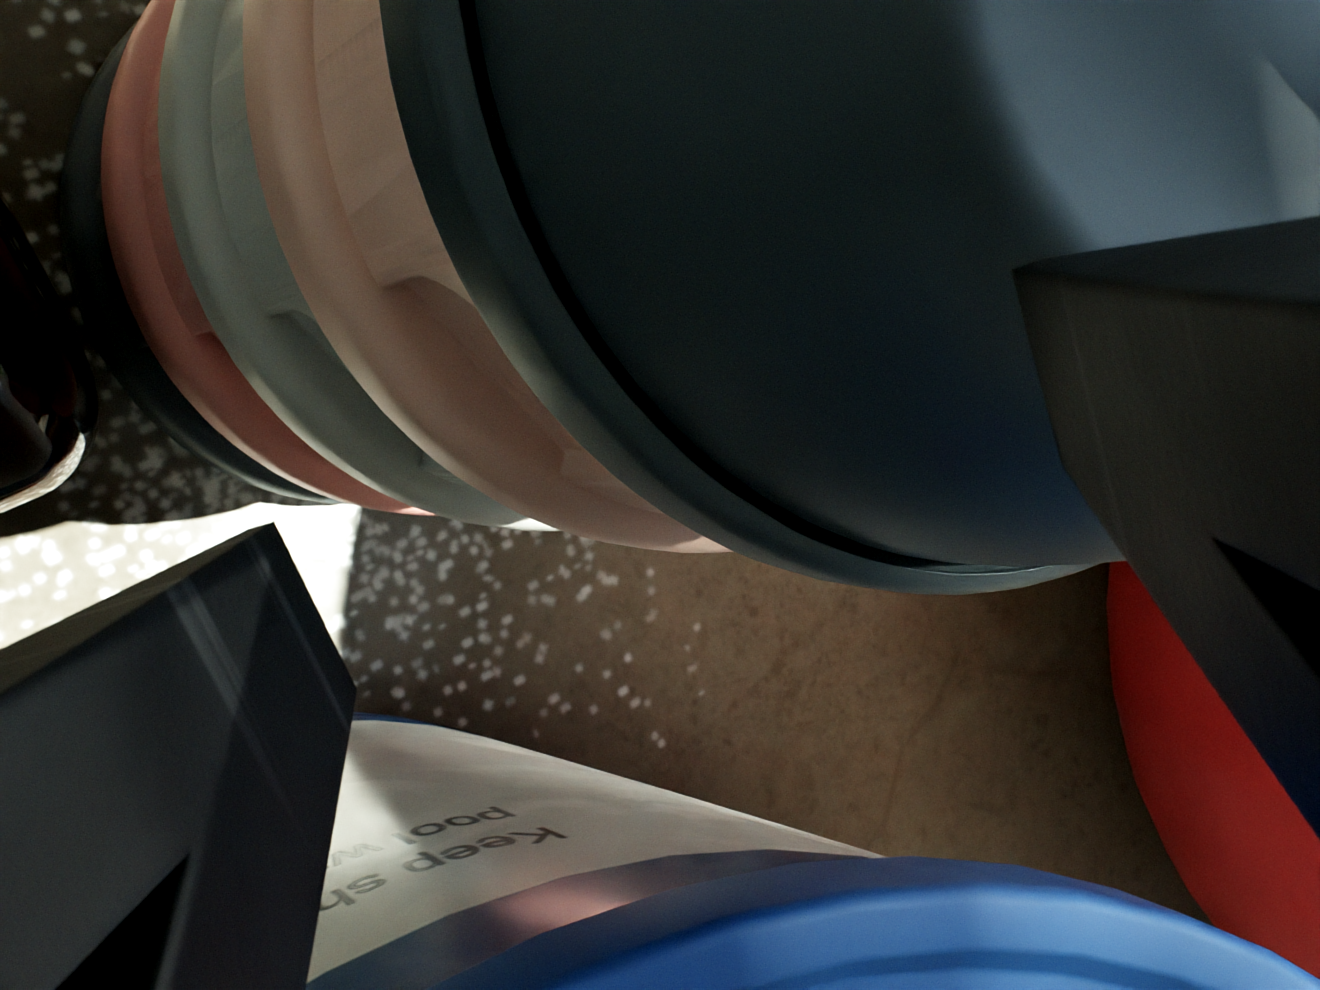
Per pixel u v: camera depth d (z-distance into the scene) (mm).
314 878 70
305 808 71
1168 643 288
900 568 116
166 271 203
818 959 115
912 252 81
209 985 60
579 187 94
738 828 162
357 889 147
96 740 58
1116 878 360
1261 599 53
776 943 113
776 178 83
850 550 115
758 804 314
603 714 297
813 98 79
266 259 162
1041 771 349
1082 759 354
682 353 97
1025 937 124
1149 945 130
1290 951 269
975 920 121
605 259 96
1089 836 356
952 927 120
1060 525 97
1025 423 86
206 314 179
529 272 102
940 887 121
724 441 103
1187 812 293
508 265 102
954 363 85
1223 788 273
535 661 290
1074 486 91
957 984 123
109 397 253
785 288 87
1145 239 81
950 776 337
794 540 112
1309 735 53
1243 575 54
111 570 254
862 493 100
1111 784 359
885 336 85
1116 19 79
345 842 164
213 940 61
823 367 90
